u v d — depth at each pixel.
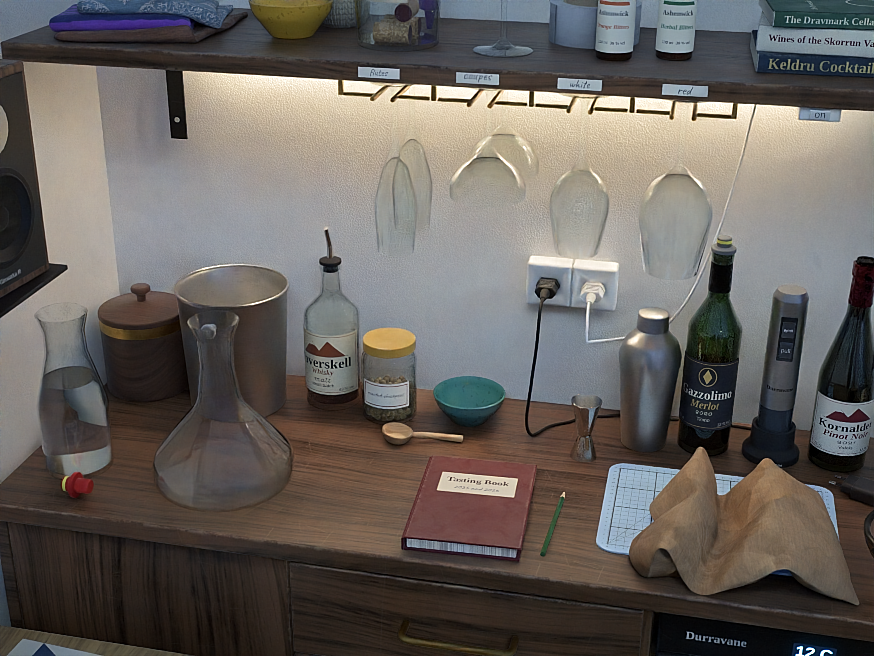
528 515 1.611
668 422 1.761
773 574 1.495
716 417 1.724
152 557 1.636
